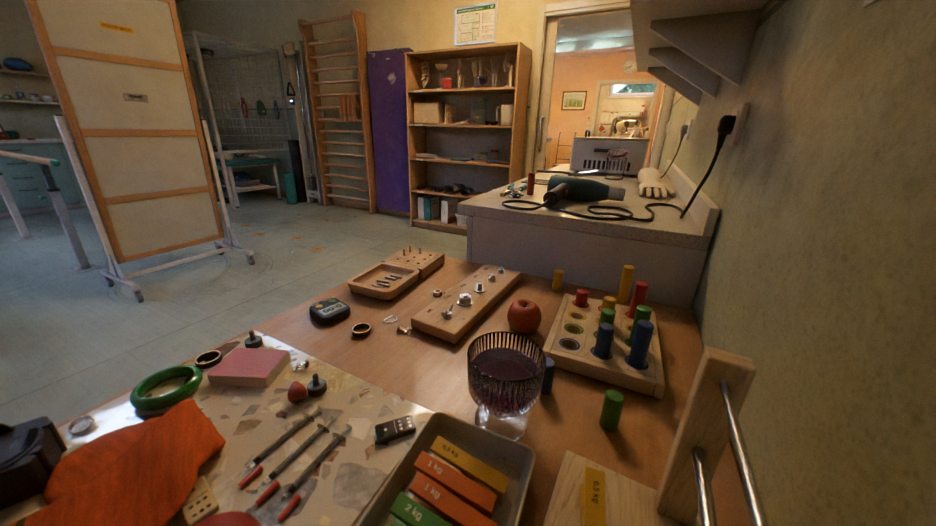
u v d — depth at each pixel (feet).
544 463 1.236
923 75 0.765
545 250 2.823
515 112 9.604
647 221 2.597
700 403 0.863
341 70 13.402
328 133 14.748
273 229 11.975
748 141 1.927
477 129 11.416
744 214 1.753
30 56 13.121
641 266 2.505
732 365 0.801
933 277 0.644
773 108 1.643
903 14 0.869
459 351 1.847
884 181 0.819
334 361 1.745
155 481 1.076
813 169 1.159
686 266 2.365
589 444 1.315
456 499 1.019
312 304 2.181
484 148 11.504
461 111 11.490
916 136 0.751
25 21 12.875
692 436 0.899
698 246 2.294
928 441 0.592
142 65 6.794
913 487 0.603
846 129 1.016
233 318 6.445
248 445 1.272
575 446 1.306
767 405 1.151
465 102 11.327
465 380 1.635
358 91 13.323
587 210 2.881
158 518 1.001
